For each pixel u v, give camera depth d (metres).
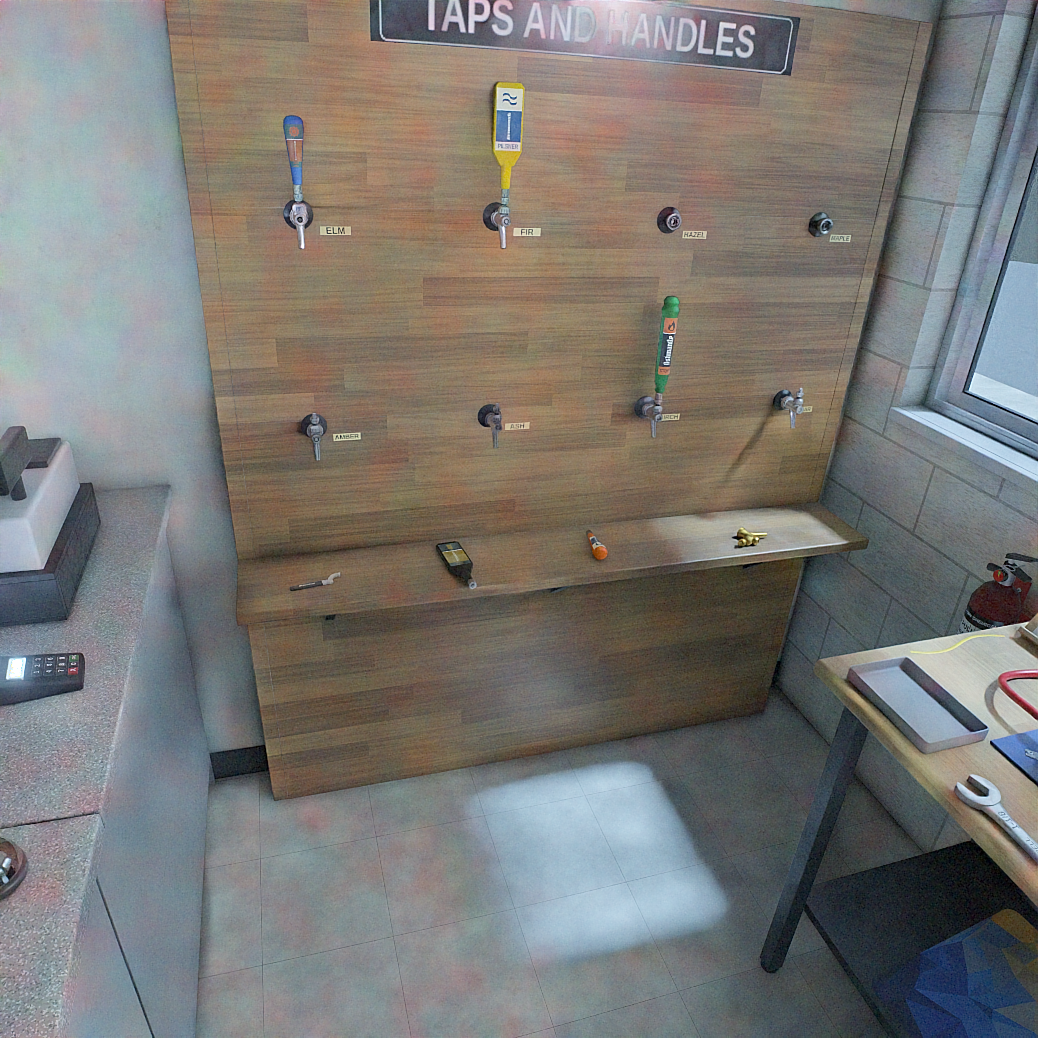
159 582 1.701
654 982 1.767
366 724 2.143
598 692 2.343
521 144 1.485
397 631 2.026
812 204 1.793
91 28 1.362
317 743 2.126
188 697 1.931
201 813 1.933
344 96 1.422
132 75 1.414
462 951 1.814
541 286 1.703
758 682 2.536
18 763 1.024
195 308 1.639
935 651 1.440
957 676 1.376
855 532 2.079
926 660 1.415
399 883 1.969
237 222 1.470
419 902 1.924
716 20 1.542
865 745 2.319
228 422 1.645
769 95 1.645
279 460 1.718
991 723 1.267
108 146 1.456
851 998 1.747
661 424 1.960
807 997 1.746
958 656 1.430
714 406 1.980
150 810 1.376
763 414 2.036
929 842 2.096
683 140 1.639
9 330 1.554
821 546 2.005
